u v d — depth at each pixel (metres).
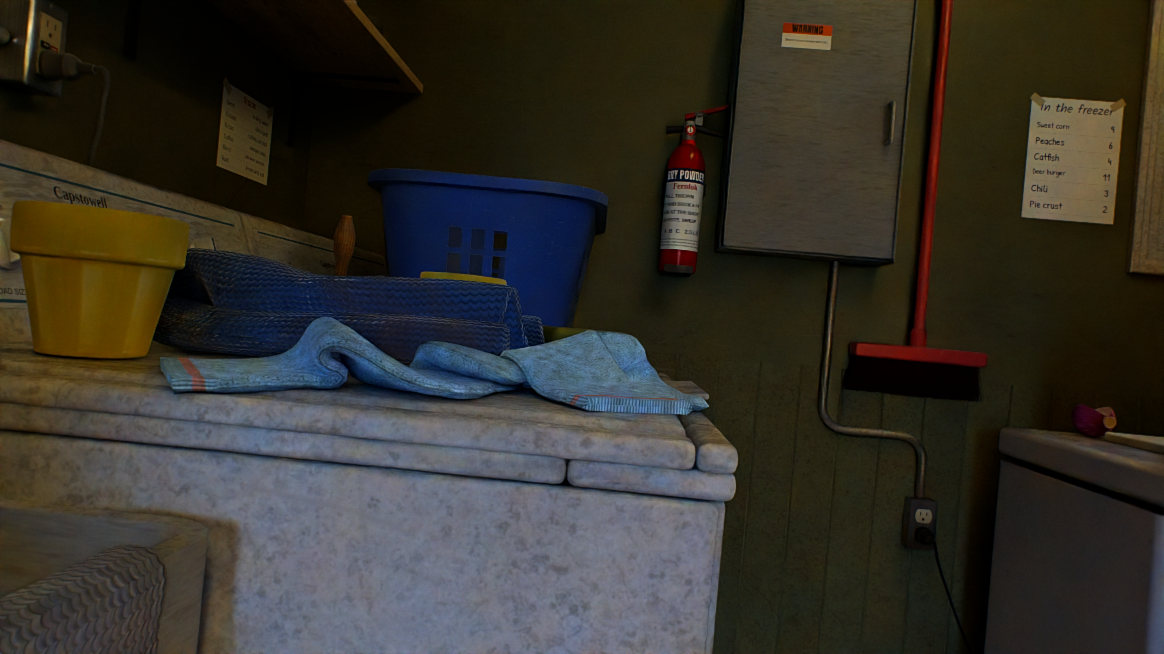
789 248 1.680
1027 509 1.487
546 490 0.425
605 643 0.422
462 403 0.469
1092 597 1.269
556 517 0.424
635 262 1.791
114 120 1.147
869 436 1.747
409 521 0.428
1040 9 1.753
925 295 1.713
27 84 0.923
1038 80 1.752
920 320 1.712
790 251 1.711
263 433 0.433
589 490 0.426
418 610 0.427
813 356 1.770
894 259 1.673
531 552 0.424
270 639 0.431
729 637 1.773
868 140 1.674
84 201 0.788
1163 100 1.726
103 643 0.307
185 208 0.982
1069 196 1.745
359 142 1.826
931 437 1.755
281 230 1.261
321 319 0.511
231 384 0.447
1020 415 1.746
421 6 1.822
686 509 0.421
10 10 0.924
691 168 1.692
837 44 1.679
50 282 0.515
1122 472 1.222
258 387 0.453
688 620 0.420
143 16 1.191
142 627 0.331
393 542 0.428
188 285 0.676
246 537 0.432
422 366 0.591
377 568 0.428
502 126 1.810
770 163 1.684
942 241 1.758
